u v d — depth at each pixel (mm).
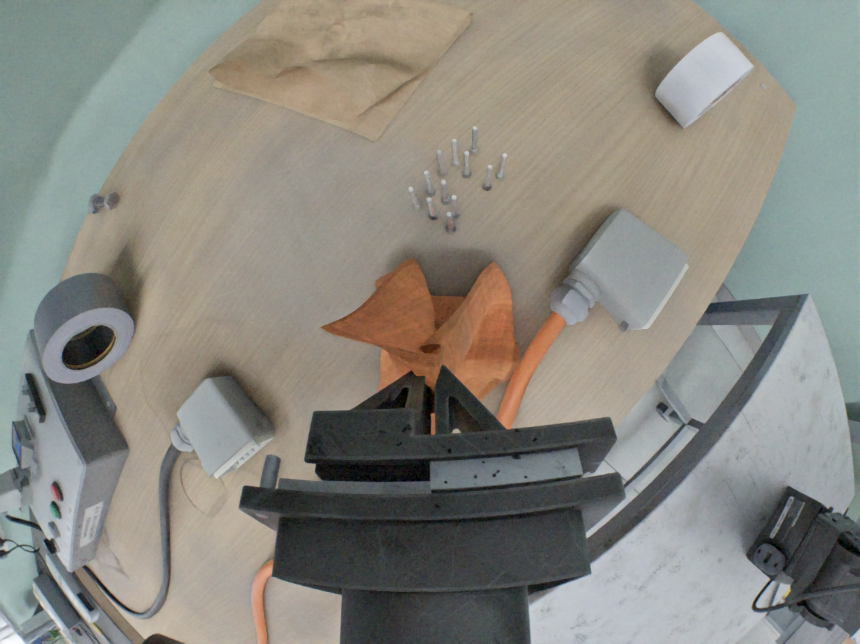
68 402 260
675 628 241
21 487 224
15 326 279
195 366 304
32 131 162
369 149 290
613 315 264
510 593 75
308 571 72
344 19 282
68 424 242
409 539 78
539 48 277
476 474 88
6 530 274
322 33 285
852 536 93
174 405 307
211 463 257
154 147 314
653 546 248
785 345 236
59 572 318
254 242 298
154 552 316
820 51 147
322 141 294
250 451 292
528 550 73
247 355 299
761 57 281
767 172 255
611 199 273
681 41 261
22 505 219
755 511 236
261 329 297
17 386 317
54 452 238
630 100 270
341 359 291
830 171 304
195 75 310
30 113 141
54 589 357
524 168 279
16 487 211
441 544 77
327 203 293
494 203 281
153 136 314
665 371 1026
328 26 286
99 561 335
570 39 274
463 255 283
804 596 101
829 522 137
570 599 254
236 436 255
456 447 92
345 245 291
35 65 101
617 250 236
